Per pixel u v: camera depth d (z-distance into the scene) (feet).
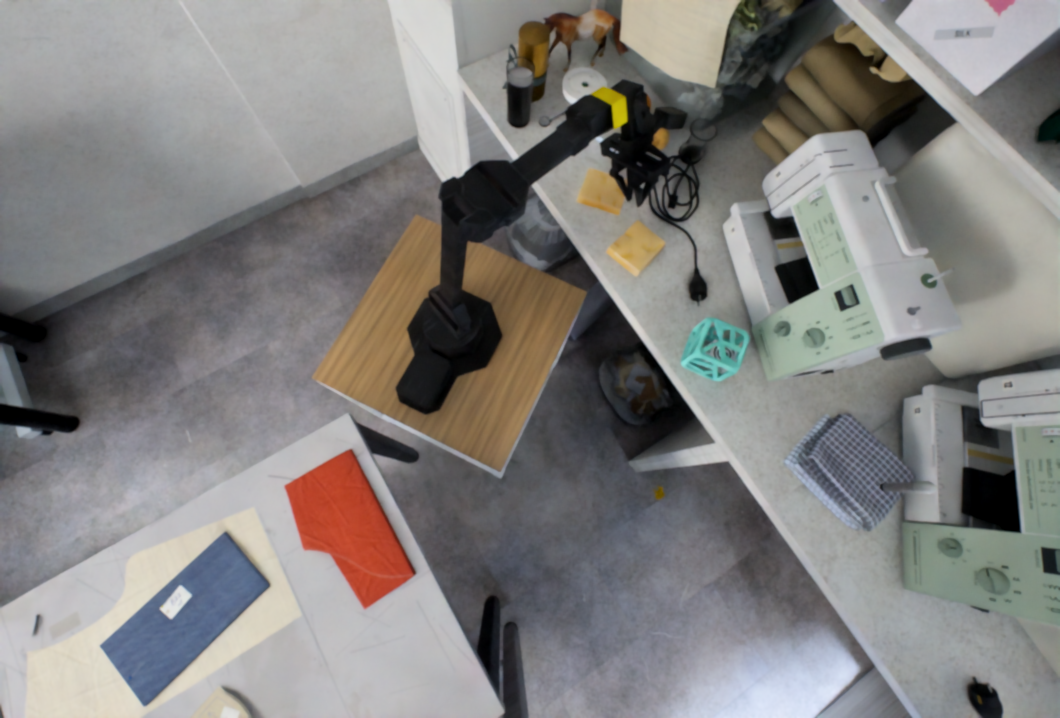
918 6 2.173
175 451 5.174
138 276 5.741
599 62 3.886
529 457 5.320
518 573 4.970
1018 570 2.263
